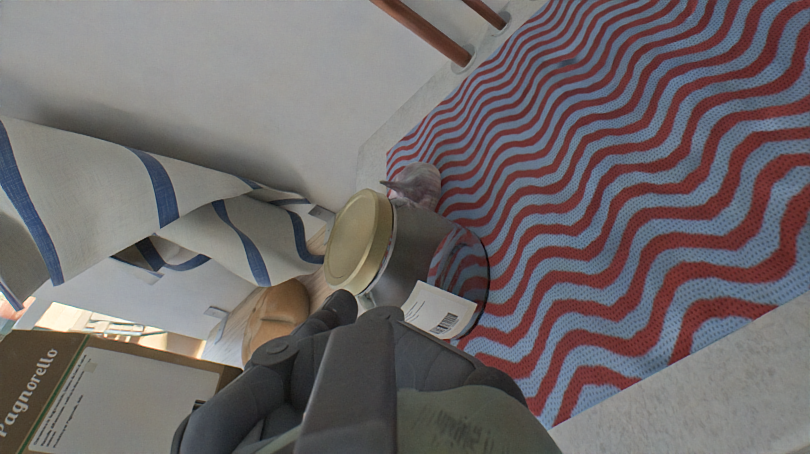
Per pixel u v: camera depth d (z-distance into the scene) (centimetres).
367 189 25.6
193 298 65.6
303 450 5.3
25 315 71.6
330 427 5.4
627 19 30.0
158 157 45.0
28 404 38.0
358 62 47.9
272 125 50.8
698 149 20.8
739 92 20.9
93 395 41.3
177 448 9.1
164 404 44.4
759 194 17.8
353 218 24.8
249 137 51.3
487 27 46.2
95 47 43.1
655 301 18.4
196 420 9.2
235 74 46.7
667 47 25.9
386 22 45.8
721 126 20.6
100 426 40.1
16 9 40.3
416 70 49.4
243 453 7.4
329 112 50.9
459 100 41.4
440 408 7.5
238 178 49.0
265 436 9.4
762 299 15.7
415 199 32.2
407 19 41.3
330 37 45.8
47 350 41.5
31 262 38.1
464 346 24.4
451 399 7.9
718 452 14.4
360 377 6.4
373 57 47.8
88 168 39.2
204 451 8.8
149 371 45.5
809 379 13.8
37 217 35.9
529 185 27.9
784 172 17.5
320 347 11.6
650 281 19.0
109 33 42.6
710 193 19.2
